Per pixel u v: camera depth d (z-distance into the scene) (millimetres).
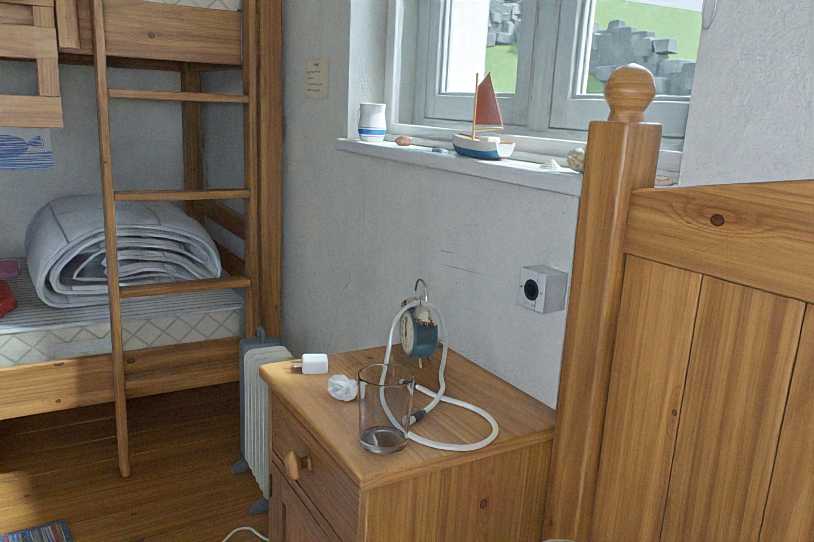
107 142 1679
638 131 805
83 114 2597
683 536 804
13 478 1876
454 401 1036
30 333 1799
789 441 682
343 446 897
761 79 739
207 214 2619
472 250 1232
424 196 1359
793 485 682
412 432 944
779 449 691
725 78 775
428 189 1344
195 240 2295
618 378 872
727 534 752
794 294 657
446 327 1204
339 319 1773
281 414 1113
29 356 1808
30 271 2011
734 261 709
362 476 830
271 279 2057
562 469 941
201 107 2810
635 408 851
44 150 2556
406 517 894
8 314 1893
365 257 1611
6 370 1743
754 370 708
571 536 937
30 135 2521
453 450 901
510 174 1081
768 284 679
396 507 881
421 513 906
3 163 2498
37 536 1625
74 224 1970
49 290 1994
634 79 798
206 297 2142
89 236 1968
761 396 704
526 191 1090
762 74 737
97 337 1886
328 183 1761
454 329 1305
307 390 1064
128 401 2375
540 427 978
